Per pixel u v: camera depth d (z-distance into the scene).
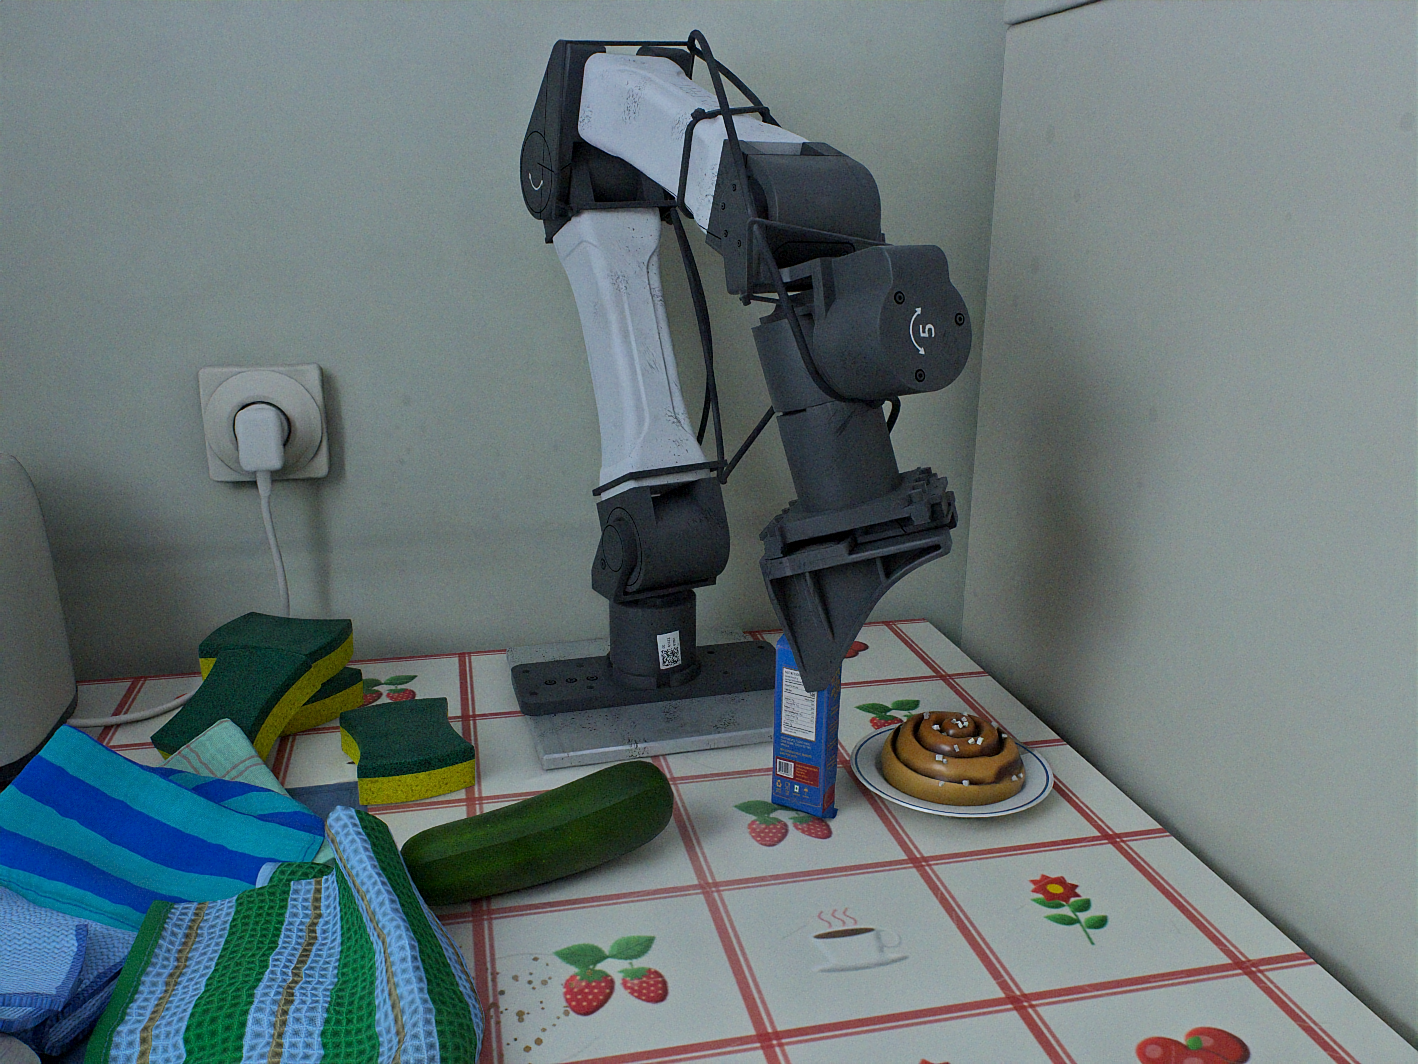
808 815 0.694
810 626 0.644
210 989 0.502
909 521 0.615
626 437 0.779
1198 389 0.665
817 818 0.691
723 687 0.832
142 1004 0.502
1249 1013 0.530
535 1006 0.530
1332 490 0.568
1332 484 0.568
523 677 0.835
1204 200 0.651
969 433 1.002
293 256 0.844
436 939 0.524
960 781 0.686
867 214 0.610
